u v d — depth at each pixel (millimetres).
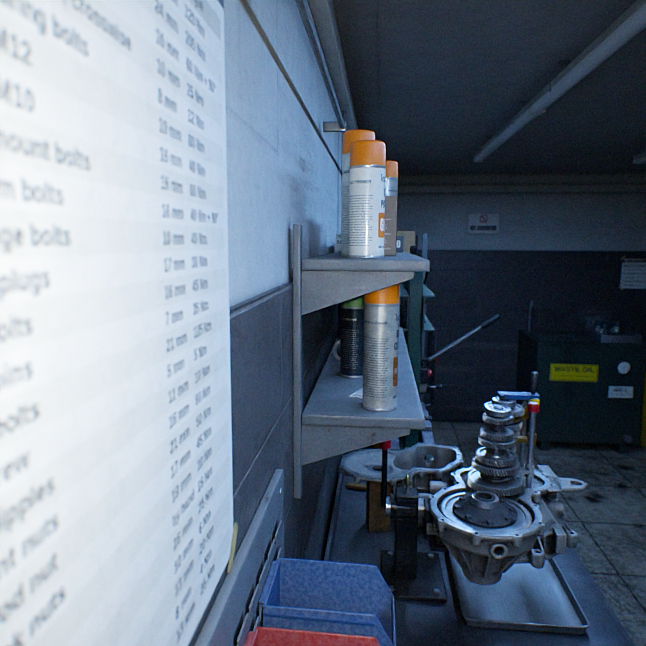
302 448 1029
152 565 381
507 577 1563
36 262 246
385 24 1737
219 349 531
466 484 1436
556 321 5529
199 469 478
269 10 777
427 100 2662
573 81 1958
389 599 760
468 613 1411
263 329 738
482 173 5416
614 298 5445
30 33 239
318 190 1423
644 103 2698
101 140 301
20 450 237
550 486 1406
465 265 5543
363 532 1810
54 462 263
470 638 1327
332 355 1544
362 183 990
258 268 738
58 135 261
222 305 539
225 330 551
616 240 5377
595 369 4830
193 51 443
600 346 4800
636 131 3371
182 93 421
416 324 2499
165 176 391
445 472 1757
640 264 5374
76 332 279
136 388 350
